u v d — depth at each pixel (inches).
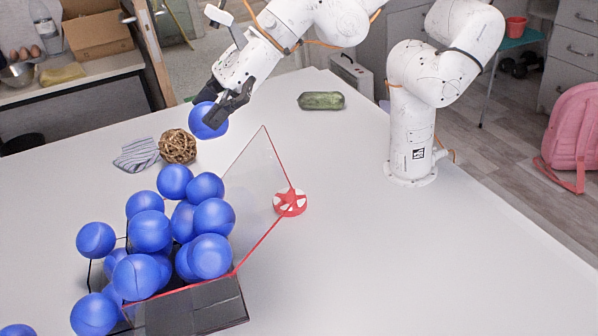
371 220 35.70
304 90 55.82
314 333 28.00
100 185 43.73
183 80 140.15
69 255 36.11
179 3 162.29
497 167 88.46
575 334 26.02
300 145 45.71
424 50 32.01
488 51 30.15
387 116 48.77
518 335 26.38
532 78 116.87
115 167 46.09
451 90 30.70
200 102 30.22
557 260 30.51
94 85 76.61
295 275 31.96
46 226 39.45
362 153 43.38
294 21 27.12
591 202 77.76
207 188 29.81
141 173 44.67
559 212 76.66
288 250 34.01
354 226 35.35
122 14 61.68
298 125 49.01
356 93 53.93
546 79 96.64
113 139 50.93
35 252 36.83
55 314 31.35
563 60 91.17
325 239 34.54
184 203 31.54
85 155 48.70
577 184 80.10
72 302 32.08
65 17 83.23
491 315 27.66
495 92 112.91
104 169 46.00
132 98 100.05
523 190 82.19
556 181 82.43
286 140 46.78
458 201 36.40
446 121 104.27
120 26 79.39
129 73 78.02
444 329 27.24
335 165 42.26
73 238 37.76
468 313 27.95
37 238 38.25
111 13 78.48
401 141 36.73
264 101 54.56
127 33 80.01
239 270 32.90
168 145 42.91
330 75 58.85
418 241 33.33
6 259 36.50
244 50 27.52
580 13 84.39
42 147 51.21
